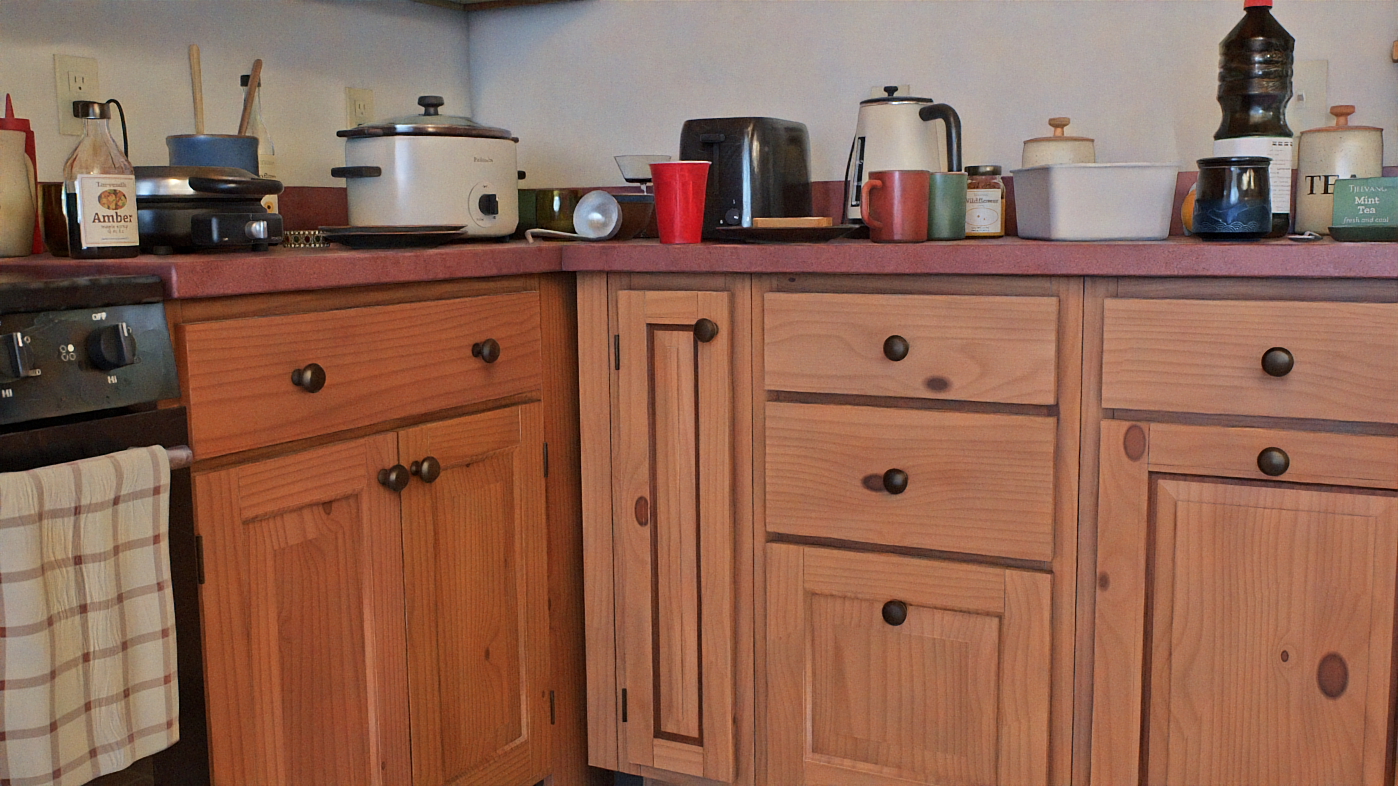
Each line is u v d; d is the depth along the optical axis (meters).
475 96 2.780
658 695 2.012
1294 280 1.547
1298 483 1.558
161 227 1.657
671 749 2.005
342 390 1.607
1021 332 1.683
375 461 1.665
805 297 1.814
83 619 1.189
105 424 1.275
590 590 2.063
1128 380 1.629
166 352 1.354
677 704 1.990
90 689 1.200
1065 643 1.725
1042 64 2.236
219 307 1.460
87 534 1.189
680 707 1.989
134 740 1.246
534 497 1.974
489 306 1.854
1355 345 1.508
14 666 1.128
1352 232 1.551
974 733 1.781
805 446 1.841
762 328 1.872
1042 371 1.676
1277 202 1.777
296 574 1.557
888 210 1.797
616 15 2.602
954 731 1.791
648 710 2.016
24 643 1.128
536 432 1.970
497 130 2.148
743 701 1.959
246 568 1.498
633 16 2.584
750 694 1.952
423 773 1.778
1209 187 1.624
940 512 1.762
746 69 2.488
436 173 2.058
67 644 1.171
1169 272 1.572
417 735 1.763
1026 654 1.731
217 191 1.643
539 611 2.000
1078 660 1.720
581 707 2.154
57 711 1.162
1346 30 2.022
